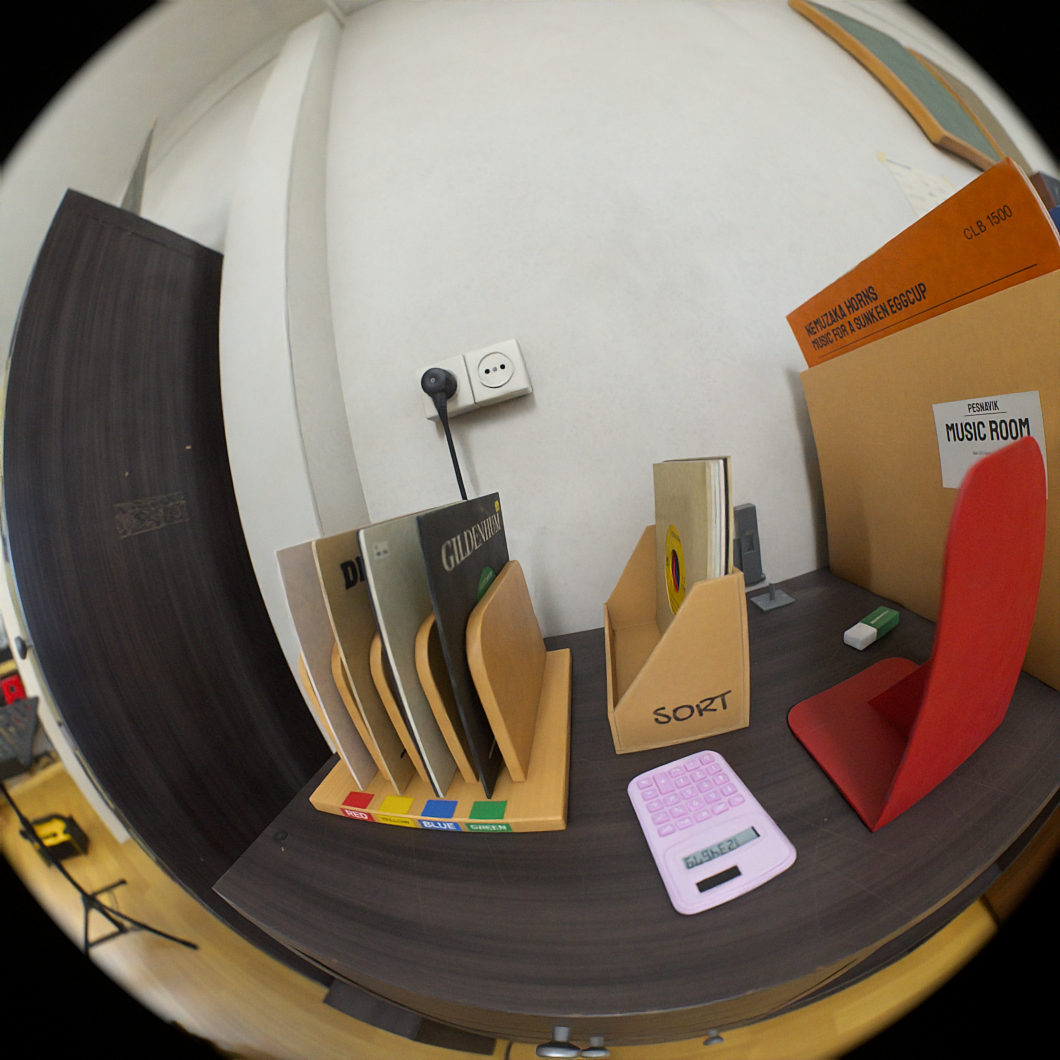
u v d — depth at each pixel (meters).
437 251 0.414
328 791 0.186
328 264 0.439
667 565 0.312
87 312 0.167
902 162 0.232
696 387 0.390
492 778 0.185
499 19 0.309
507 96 0.357
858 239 0.309
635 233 0.373
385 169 0.405
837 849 0.076
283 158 0.319
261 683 0.387
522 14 0.299
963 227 0.062
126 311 0.228
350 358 0.450
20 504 0.106
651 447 0.407
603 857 0.127
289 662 0.402
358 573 0.202
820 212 0.315
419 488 0.456
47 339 0.118
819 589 0.322
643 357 0.395
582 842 0.141
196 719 0.266
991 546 0.056
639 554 0.379
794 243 0.335
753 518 0.377
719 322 0.374
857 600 0.267
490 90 0.358
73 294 0.138
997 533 0.055
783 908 0.062
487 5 0.296
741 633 0.183
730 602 0.182
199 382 0.371
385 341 0.440
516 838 0.152
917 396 0.167
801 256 0.337
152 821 0.140
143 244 0.224
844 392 0.259
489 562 0.266
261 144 0.321
